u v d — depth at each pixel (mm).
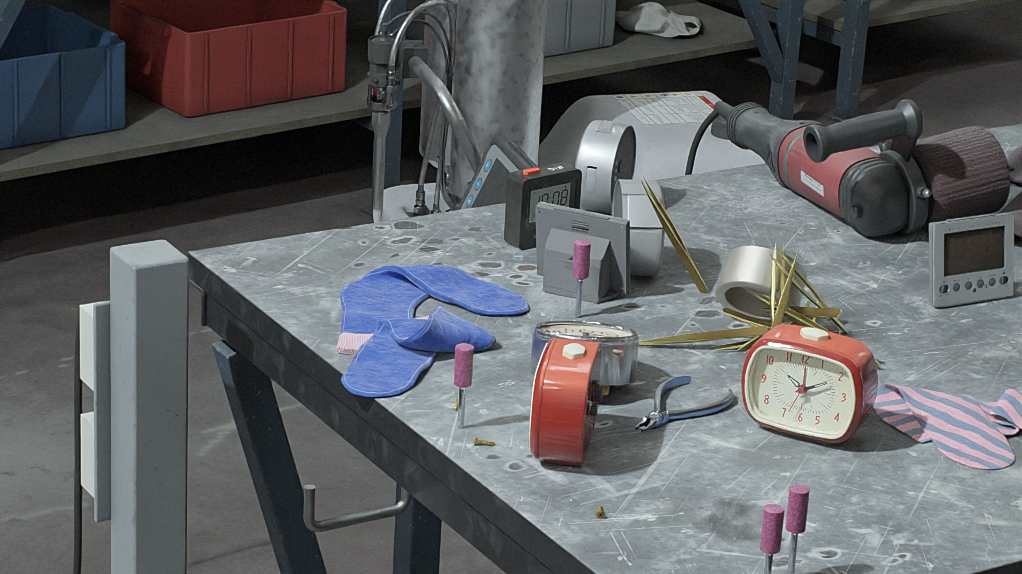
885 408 2409
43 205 5105
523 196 2727
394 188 4748
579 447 2226
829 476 2272
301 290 2612
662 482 2242
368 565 3773
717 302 2643
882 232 2821
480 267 2699
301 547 2799
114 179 5269
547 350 2261
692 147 3206
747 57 6344
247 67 4999
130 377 2534
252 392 2697
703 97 4784
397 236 2771
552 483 2228
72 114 4794
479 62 4336
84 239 4943
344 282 2639
